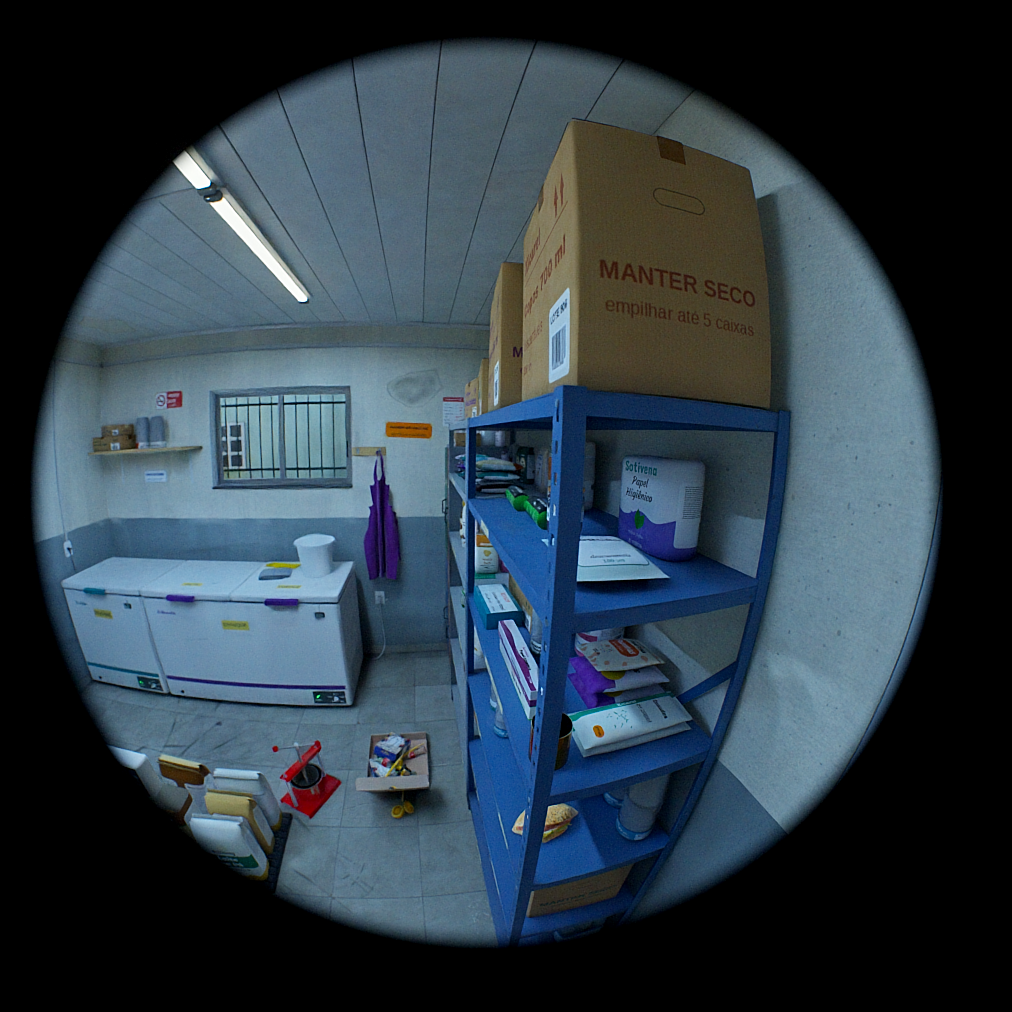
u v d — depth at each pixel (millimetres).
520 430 2155
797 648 483
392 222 1281
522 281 873
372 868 1205
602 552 607
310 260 1549
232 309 2060
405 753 1917
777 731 489
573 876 619
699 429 723
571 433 438
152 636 1994
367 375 2712
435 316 2560
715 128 520
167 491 2533
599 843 706
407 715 2322
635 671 779
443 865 1261
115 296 1430
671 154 414
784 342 506
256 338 2501
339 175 943
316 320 2513
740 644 599
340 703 2282
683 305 455
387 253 1554
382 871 1197
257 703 2238
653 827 730
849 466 409
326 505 2810
